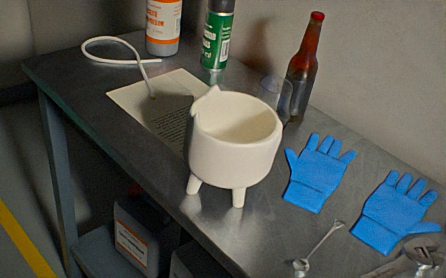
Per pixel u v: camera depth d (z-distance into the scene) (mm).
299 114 918
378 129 913
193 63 1076
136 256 1323
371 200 771
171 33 1045
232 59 1120
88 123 839
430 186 829
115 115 870
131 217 1249
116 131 831
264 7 1015
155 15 1011
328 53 934
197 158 665
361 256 675
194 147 661
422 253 678
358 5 844
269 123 722
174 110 910
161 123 869
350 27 874
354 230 711
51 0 1829
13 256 1555
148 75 1004
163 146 815
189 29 1242
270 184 774
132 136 826
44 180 1857
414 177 844
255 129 762
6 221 1667
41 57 1002
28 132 2082
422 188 816
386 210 755
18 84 2222
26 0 2019
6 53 2089
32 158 1950
